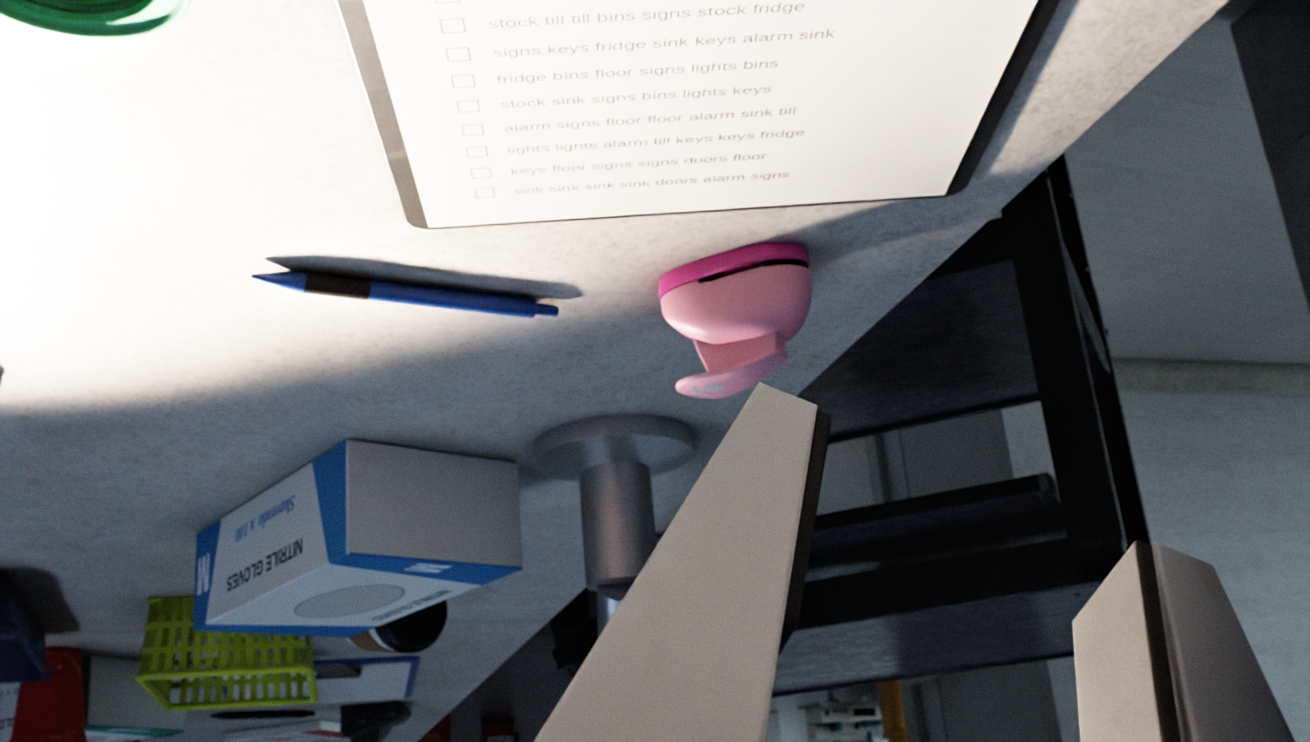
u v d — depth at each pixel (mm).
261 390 713
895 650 1760
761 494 128
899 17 435
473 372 713
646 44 438
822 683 2012
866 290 652
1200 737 121
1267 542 3849
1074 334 1482
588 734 98
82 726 1303
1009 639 1750
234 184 510
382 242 564
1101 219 3047
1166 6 449
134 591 1120
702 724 103
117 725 1370
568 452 808
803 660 1777
